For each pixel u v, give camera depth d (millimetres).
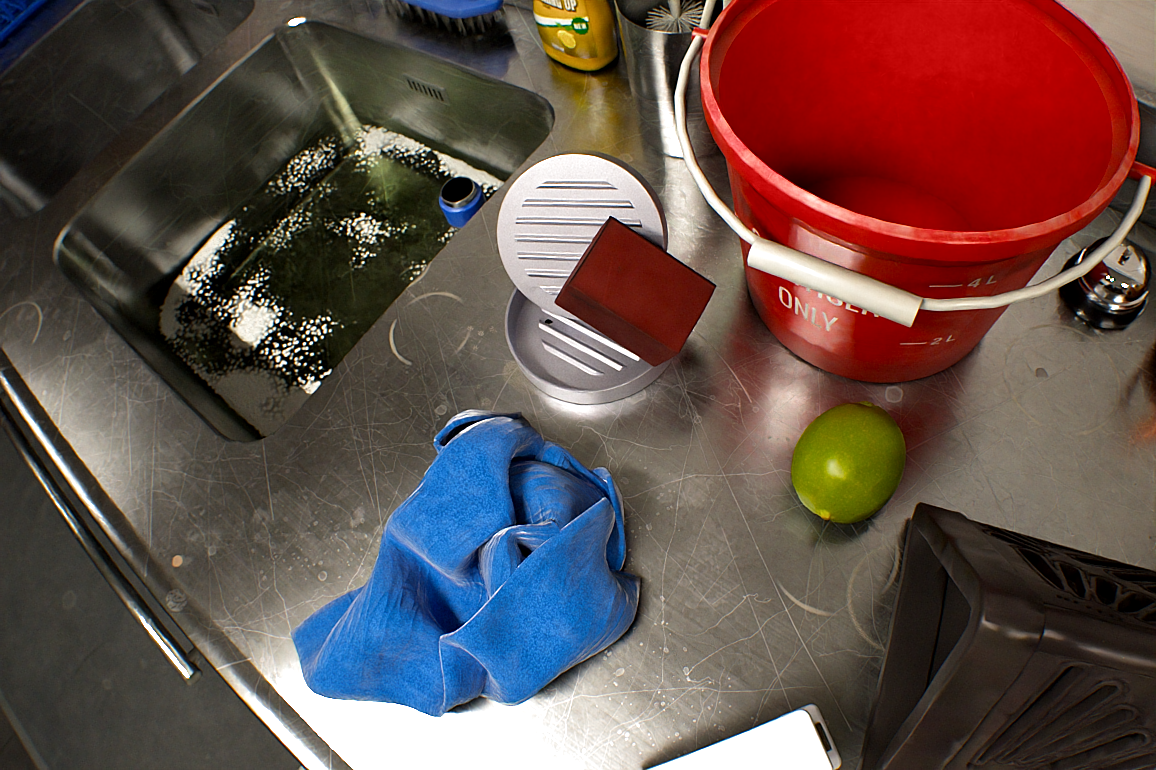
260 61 795
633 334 437
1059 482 407
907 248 303
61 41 972
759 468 449
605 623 390
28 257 684
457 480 410
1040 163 407
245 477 508
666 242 481
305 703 423
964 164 478
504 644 377
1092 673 243
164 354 742
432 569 440
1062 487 406
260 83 809
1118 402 423
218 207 843
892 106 481
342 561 465
